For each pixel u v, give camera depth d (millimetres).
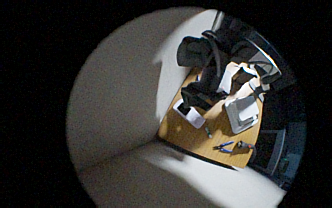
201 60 103
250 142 373
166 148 333
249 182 218
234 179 239
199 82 200
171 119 352
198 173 220
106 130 71
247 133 373
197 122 330
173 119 352
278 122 1267
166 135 349
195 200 95
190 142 353
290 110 760
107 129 73
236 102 302
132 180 82
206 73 148
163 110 310
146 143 269
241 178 263
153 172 136
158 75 144
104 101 53
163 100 257
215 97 170
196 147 354
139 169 120
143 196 64
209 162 395
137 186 77
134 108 128
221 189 151
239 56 67
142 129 201
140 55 63
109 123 75
